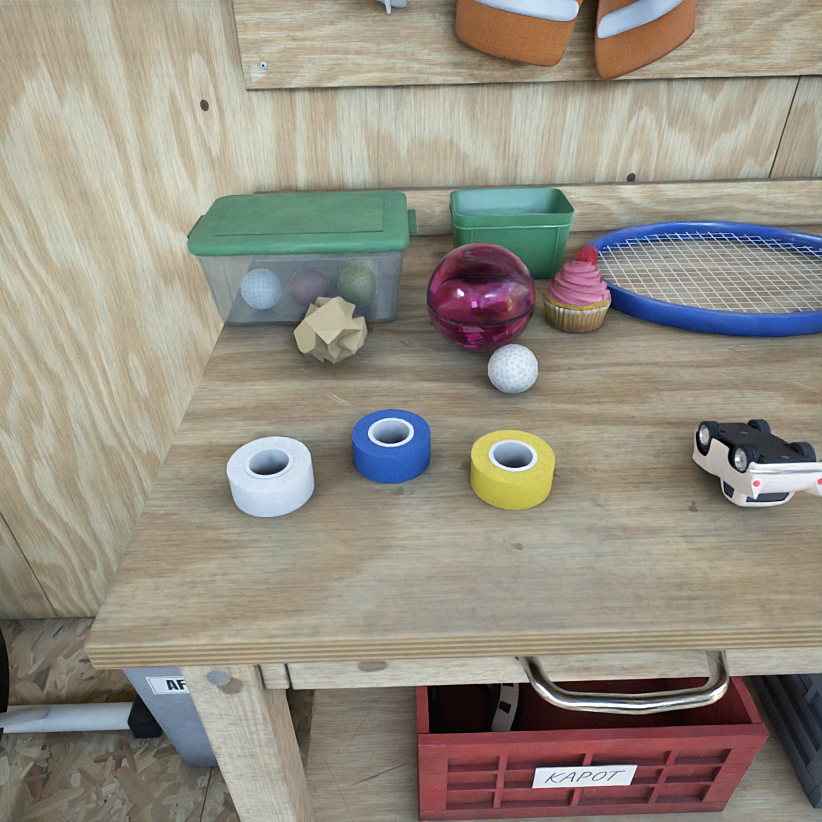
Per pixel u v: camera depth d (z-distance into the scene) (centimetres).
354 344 56.5
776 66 74.7
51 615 133.4
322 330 55.1
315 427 51.7
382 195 68.8
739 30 72.4
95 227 85.4
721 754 76.8
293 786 55.4
